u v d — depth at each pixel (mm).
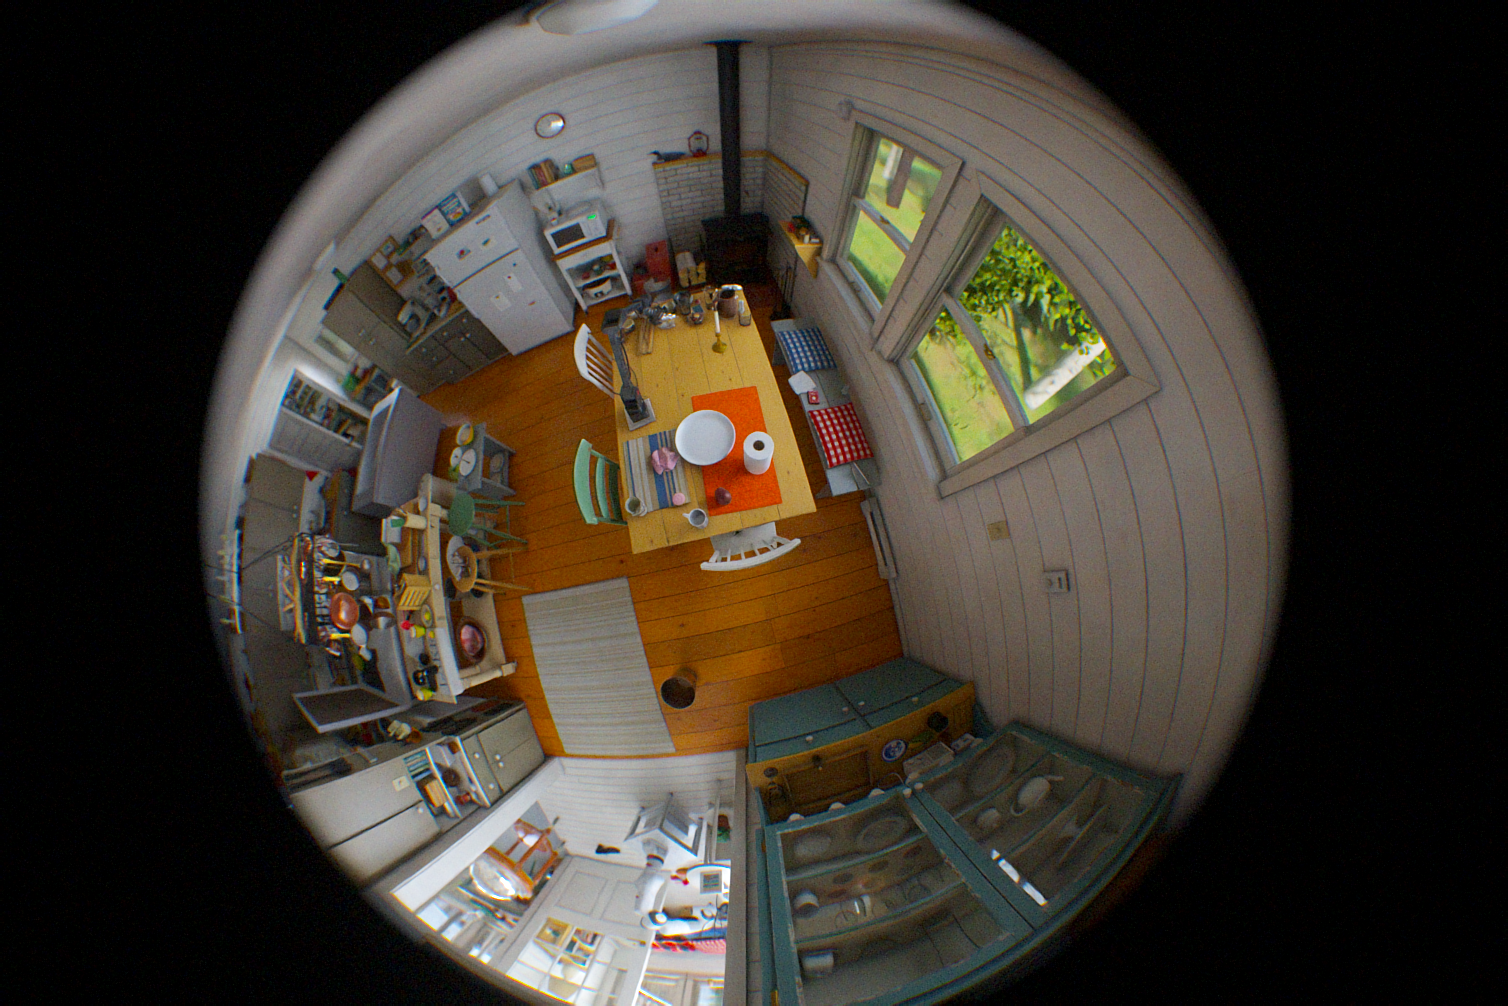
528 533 2171
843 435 1797
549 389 2453
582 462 1366
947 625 1416
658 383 1584
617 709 1892
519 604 2048
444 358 2071
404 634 1106
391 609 1187
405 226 740
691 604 2077
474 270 1351
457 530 1550
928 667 1597
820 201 1349
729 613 2065
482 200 1051
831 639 2023
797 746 1195
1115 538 437
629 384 1326
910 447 1512
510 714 1591
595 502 2225
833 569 2126
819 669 1977
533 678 1920
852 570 2123
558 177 1275
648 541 1408
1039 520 751
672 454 1461
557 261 1880
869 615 2054
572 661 1962
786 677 1968
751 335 1653
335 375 1264
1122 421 362
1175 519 225
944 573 1408
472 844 517
